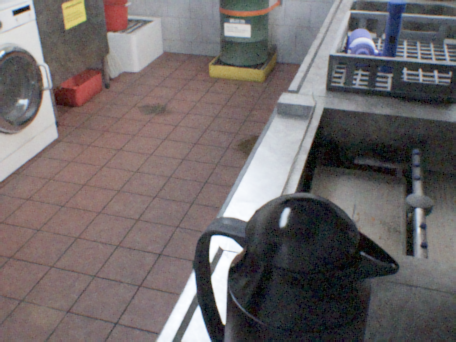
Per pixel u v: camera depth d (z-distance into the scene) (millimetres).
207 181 2683
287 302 396
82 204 2502
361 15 1737
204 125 3267
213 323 520
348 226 406
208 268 500
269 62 4074
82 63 3376
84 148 3002
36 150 2908
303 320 396
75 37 3255
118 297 1959
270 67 4056
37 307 1915
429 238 1054
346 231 401
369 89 1359
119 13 4052
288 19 4125
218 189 2616
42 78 2789
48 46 3002
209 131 3192
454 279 750
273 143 1186
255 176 1059
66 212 2444
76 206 2487
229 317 446
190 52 4515
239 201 980
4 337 1793
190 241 2252
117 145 3034
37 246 2224
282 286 395
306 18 4080
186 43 4484
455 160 1262
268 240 395
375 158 1321
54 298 1955
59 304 1928
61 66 3155
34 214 2430
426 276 756
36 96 2782
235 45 3863
